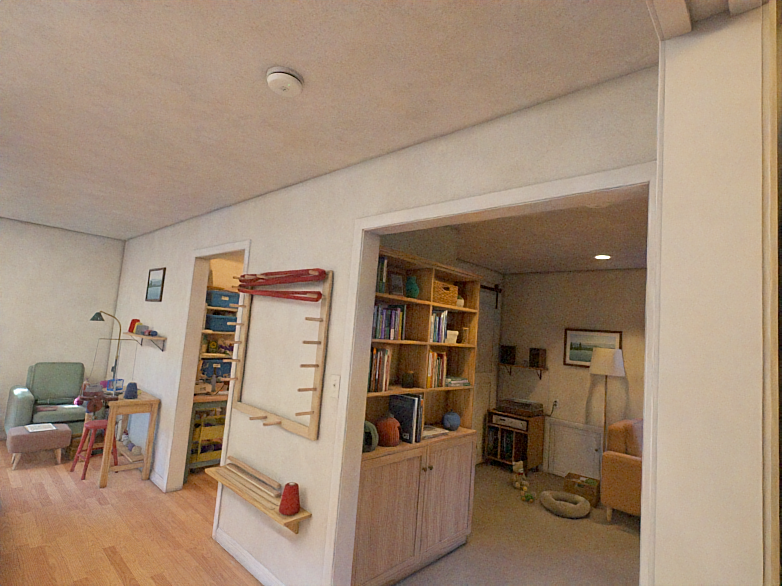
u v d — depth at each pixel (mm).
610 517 3580
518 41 1239
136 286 4745
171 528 2887
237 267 6419
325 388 2205
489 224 3226
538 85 1442
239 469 2646
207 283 3923
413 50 1315
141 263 4723
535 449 4718
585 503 3691
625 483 3486
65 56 1495
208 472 2632
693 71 652
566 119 1473
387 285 2785
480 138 1717
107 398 3497
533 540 3140
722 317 590
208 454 4020
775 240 585
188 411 3592
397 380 2856
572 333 4810
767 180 579
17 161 2654
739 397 567
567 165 1450
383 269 2444
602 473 3629
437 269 2816
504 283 5500
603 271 4673
